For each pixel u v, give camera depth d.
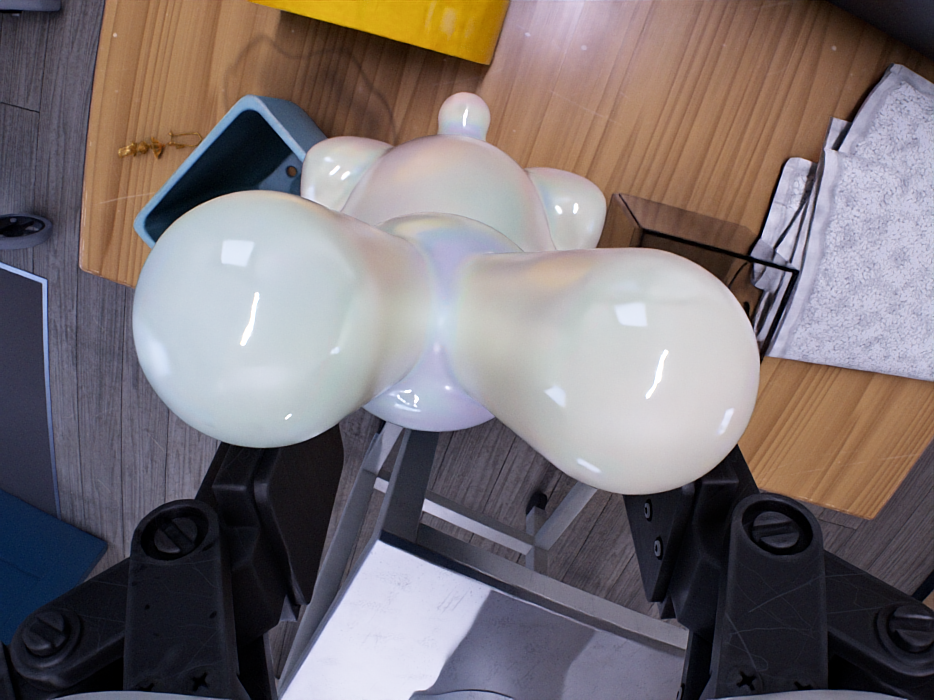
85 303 1.434
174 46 0.309
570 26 0.293
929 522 1.528
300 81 0.314
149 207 0.257
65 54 1.166
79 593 0.071
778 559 0.069
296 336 0.063
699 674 0.078
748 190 0.320
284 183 0.335
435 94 0.313
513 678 0.672
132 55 0.312
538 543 1.368
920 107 0.274
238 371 0.062
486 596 0.613
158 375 0.064
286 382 0.064
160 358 0.063
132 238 0.361
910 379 0.360
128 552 1.822
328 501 0.112
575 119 0.313
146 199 0.349
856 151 0.287
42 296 1.433
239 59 0.311
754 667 0.057
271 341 0.062
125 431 1.600
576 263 0.077
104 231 0.360
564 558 1.658
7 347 1.513
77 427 1.614
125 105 0.325
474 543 1.658
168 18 0.302
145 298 0.064
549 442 0.073
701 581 0.078
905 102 0.275
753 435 0.386
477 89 0.310
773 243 0.323
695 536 0.079
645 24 0.289
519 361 0.075
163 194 0.254
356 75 0.311
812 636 0.059
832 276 0.305
